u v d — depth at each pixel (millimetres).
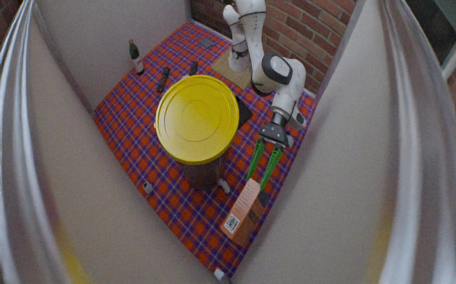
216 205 903
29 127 60
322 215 226
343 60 714
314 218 251
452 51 353
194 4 1553
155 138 1042
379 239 53
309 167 490
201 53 1355
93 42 876
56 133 202
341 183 214
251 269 479
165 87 1204
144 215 518
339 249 138
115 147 1006
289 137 594
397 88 81
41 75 249
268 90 636
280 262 287
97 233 154
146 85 1212
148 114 1110
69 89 668
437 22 722
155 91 1189
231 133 632
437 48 757
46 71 317
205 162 592
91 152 398
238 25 1013
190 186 937
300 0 950
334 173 261
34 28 344
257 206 575
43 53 369
